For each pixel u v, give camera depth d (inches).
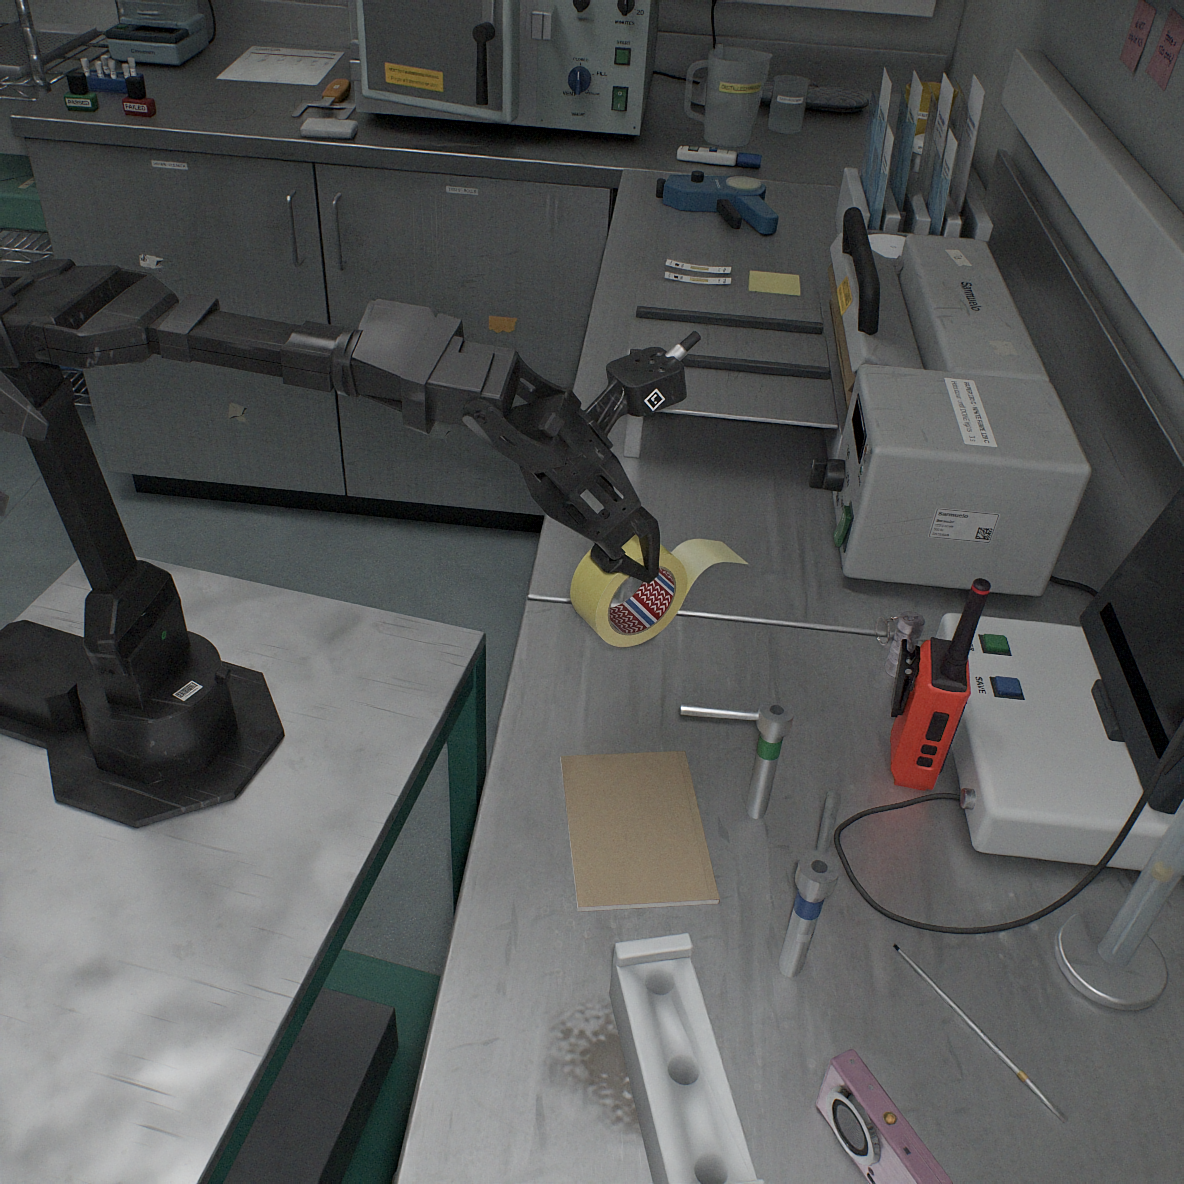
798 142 89.16
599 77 83.56
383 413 98.25
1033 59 72.48
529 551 105.68
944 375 45.18
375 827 39.10
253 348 29.80
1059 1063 29.34
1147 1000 30.41
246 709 42.70
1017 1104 28.42
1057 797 33.50
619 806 35.03
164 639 39.13
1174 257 47.81
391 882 75.98
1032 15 77.59
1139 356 54.48
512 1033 29.21
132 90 84.67
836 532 44.51
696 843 34.05
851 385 47.70
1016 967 31.52
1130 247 52.52
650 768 36.32
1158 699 33.64
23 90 110.69
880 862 34.14
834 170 84.28
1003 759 34.60
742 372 52.07
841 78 101.49
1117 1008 30.52
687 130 90.11
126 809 38.71
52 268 31.72
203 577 49.27
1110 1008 30.67
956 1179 26.89
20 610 95.52
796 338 55.13
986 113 86.85
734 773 36.65
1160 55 55.52
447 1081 28.12
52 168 87.49
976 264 54.42
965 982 31.07
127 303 30.48
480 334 92.60
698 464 51.21
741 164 83.45
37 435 20.04
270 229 88.79
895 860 34.22
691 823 34.65
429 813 80.75
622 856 33.53
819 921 32.37
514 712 38.30
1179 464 46.85
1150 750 33.35
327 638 46.59
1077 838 33.25
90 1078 31.70
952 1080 28.83
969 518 41.94
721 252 70.78
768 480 50.46
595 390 56.09
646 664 40.53
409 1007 62.51
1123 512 49.91
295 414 99.23
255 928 35.73
